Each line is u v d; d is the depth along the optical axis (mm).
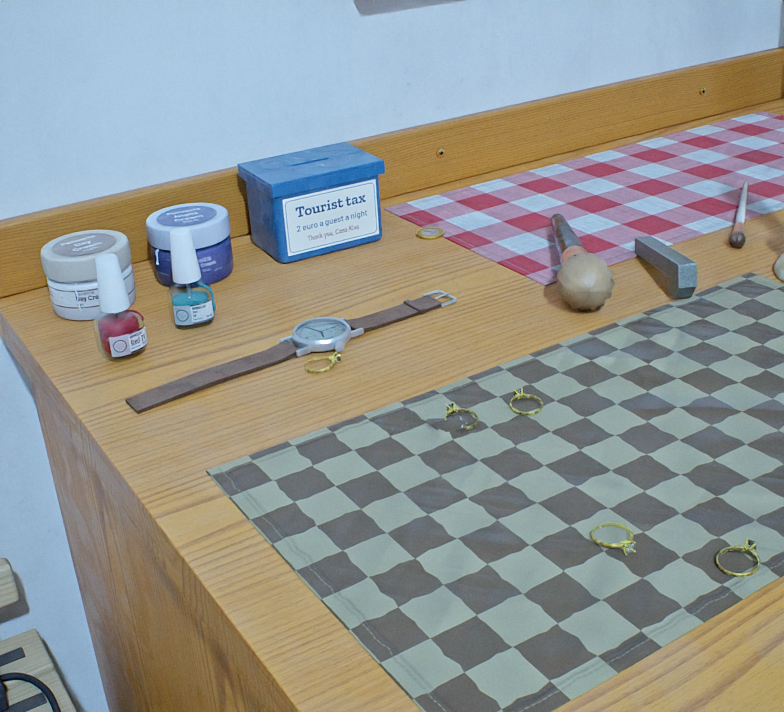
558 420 579
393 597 455
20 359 741
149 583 633
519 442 561
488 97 978
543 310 710
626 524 491
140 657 732
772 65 1146
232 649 459
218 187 846
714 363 627
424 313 716
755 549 466
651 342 656
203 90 829
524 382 620
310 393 625
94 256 718
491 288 747
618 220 853
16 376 826
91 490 712
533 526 494
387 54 906
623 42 1043
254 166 821
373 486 532
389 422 588
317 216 807
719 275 745
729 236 788
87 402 630
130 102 801
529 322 694
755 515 491
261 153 874
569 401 597
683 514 495
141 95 804
